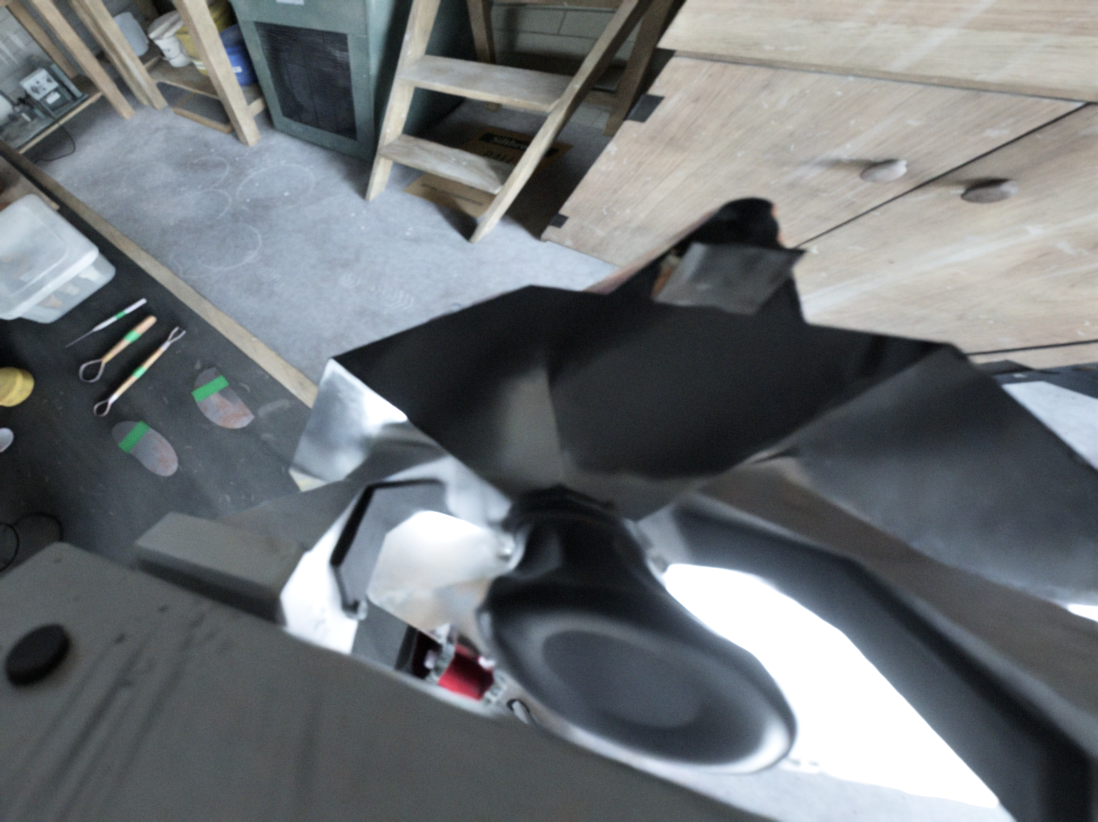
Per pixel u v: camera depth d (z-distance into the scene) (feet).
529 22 3.714
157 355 1.649
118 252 2.076
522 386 0.214
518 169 3.161
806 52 1.630
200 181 5.907
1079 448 2.206
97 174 6.968
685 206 2.520
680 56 1.940
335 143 4.926
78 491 1.509
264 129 5.958
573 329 0.206
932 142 1.631
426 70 3.210
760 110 1.900
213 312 1.678
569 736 2.349
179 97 7.222
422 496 0.245
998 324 1.981
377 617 1.038
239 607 0.168
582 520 0.187
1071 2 1.200
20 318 2.100
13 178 2.733
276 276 4.627
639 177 2.560
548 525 0.188
